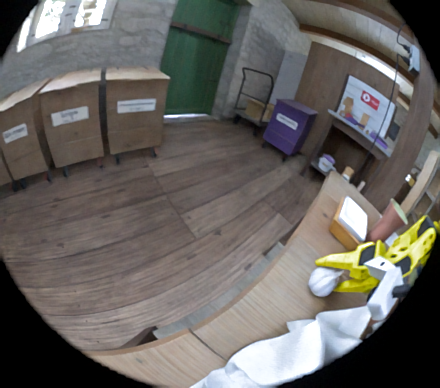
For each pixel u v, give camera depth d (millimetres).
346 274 134
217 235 827
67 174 784
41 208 469
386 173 301
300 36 2352
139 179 1032
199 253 704
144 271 533
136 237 674
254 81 2402
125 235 657
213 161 1469
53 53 482
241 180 1321
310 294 117
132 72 871
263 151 1925
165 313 379
